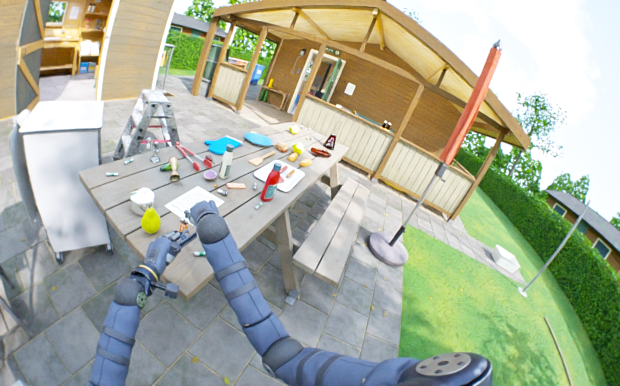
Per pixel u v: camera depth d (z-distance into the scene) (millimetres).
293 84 6585
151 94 1727
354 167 4539
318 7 3543
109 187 680
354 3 3177
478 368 131
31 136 493
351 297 1635
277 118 5708
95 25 3334
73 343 504
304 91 4121
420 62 4346
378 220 2943
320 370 256
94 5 2879
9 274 432
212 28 4245
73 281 767
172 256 467
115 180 734
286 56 6404
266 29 4021
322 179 2532
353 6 3287
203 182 989
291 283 1423
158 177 874
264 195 1033
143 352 720
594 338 1268
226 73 4603
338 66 5432
